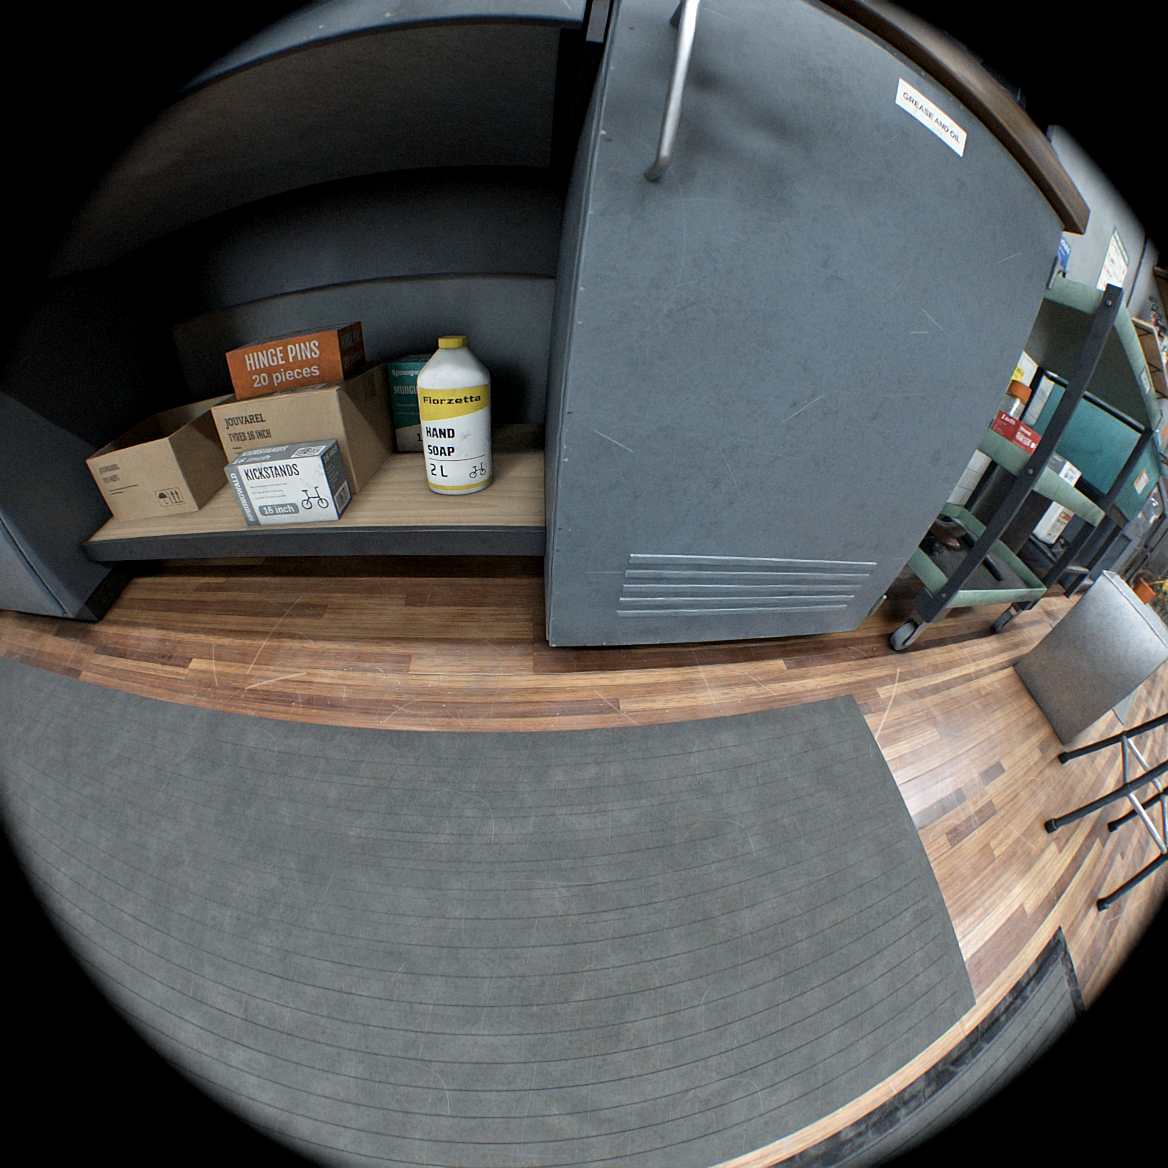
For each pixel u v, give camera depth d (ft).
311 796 1.225
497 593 2.323
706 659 2.148
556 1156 0.365
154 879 0.659
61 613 1.047
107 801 0.752
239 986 0.543
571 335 0.890
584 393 0.993
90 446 1.184
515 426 2.973
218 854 0.887
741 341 0.920
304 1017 0.566
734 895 1.195
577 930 1.064
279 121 0.441
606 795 1.497
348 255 1.787
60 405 0.826
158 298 1.358
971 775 1.597
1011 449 1.381
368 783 1.341
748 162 0.562
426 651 1.927
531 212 1.861
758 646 2.270
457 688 1.797
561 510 1.258
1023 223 0.494
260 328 2.067
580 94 0.605
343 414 1.675
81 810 0.629
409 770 1.432
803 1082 0.552
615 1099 0.565
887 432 1.157
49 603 0.952
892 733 1.842
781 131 0.489
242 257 1.492
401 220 1.719
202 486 1.700
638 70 0.390
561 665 1.997
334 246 1.708
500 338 2.664
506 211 1.829
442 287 2.287
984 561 2.539
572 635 1.727
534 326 2.639
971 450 1.231
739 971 0.951
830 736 1.803
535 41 0.363
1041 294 0.669
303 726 1.457
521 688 1.857
